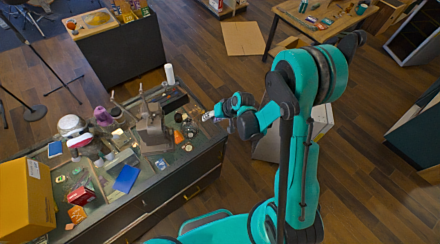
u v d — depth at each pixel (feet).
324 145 7.531
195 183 5.149
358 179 6.871
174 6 12.277
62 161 6.760
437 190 6.788
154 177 3.550
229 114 2.464
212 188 6.506
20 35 5.782
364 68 9.972
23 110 7.781
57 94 8.272
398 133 6.993
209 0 11.455
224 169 6.868
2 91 8.227
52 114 7.742
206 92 8.675
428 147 6.475
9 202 2.705
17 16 10.976
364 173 6.998
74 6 11.773
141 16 7.591
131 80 8.864
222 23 11.461
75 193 2.981
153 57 8.554
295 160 1.222
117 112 3.811
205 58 9.841
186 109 5.215
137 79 8.911
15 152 6.860
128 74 8.367
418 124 6.382
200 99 8.455
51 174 4.250
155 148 3.706
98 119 3.870
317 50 0.985
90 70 9.085
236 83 9.035
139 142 4.744
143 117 3.279
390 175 7.000
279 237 1.234
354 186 6.733
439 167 6.443
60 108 7.907
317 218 1.446
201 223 5.232
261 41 10.732
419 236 6.007
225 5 11.788
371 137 7.810
